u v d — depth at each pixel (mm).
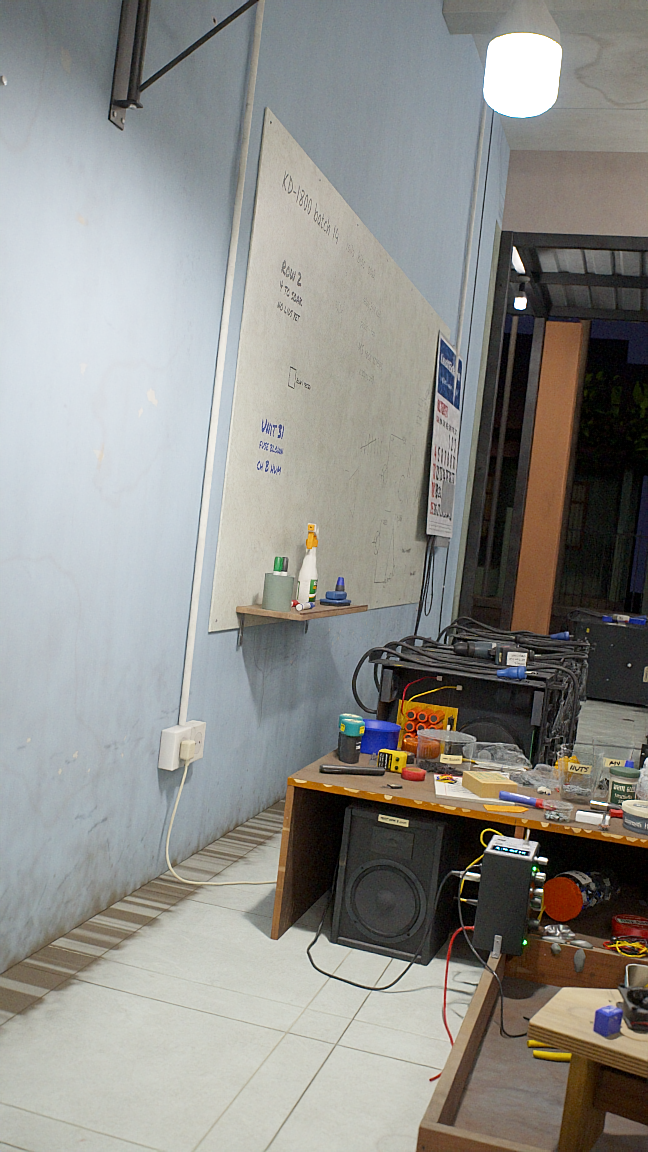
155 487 2275
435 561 5392
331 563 3589
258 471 2831
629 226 5958
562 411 8893
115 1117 1483
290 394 3000
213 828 2842
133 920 2232
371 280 3650
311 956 2135
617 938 2043
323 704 3726
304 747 3566
